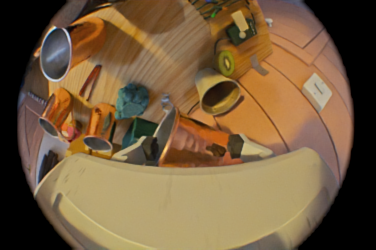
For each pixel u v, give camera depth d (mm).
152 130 310
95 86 176
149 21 116
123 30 113
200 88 201
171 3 95
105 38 106
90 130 166
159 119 332
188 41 165
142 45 150
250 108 223
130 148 74
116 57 149
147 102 217
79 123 226
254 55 203
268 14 195
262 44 175
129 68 179
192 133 86
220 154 91
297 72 139
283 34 153
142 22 113
